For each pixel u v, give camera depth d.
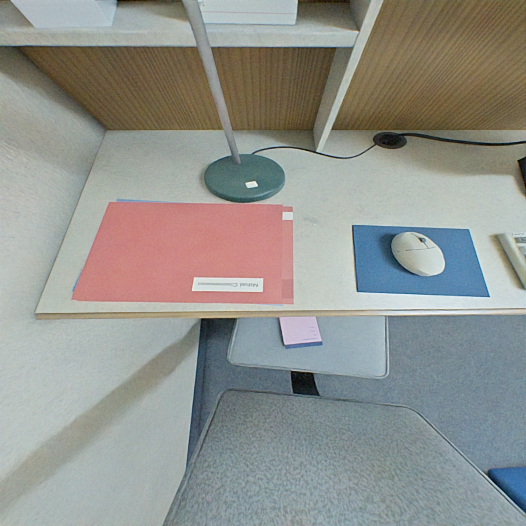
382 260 0.263
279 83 0.269
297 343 0.458
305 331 0.468
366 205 0.297
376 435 0.278
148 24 0.173
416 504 0.196
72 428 0.283
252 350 0.468
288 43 0.179
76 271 0.257
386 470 0.229
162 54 0.233
